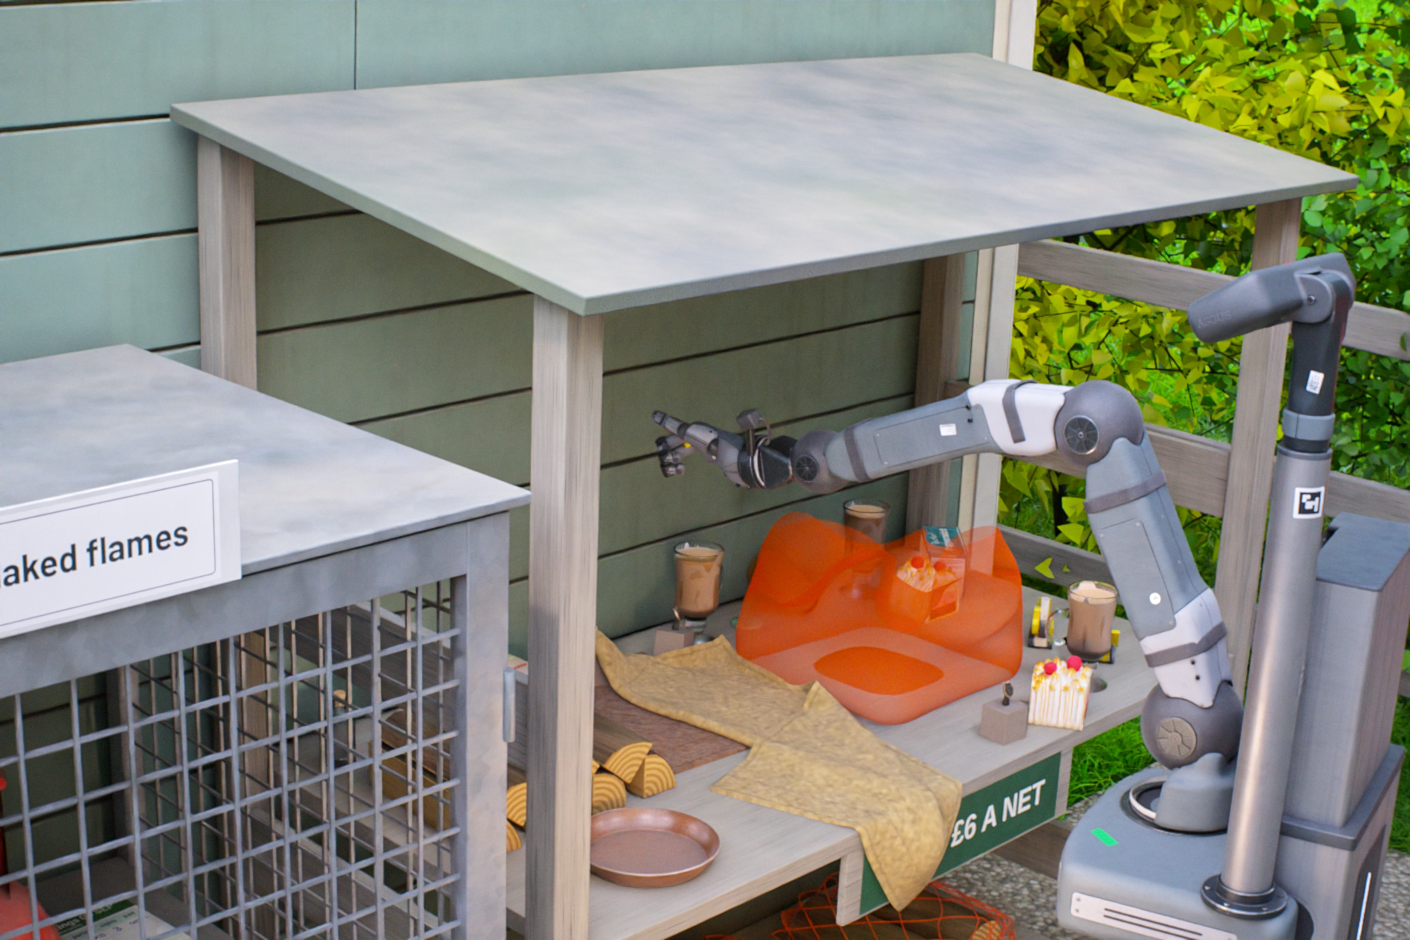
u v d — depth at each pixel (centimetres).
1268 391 301.2
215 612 167.4
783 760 267.2
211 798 263.1
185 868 262.4
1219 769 219.8
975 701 291.4
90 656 159.5
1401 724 461.7
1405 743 451.8
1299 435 191.8
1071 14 477.8
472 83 264.0
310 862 250.6
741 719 279.2
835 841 247.9
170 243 240.7
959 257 341.0
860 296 334.7
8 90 220.9
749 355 318.7
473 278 275.7
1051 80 325.3
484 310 278.1
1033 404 223.6
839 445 238.7
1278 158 295.6
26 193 225.4
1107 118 303.2
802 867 244.0
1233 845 204.5
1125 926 211.5
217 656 227.7
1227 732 219.6
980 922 311.5
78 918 233.5
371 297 264.1
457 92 258.0
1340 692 203.3
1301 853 207.6
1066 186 257.7
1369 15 3179.8
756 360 320.1
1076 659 284.5
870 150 260.1
